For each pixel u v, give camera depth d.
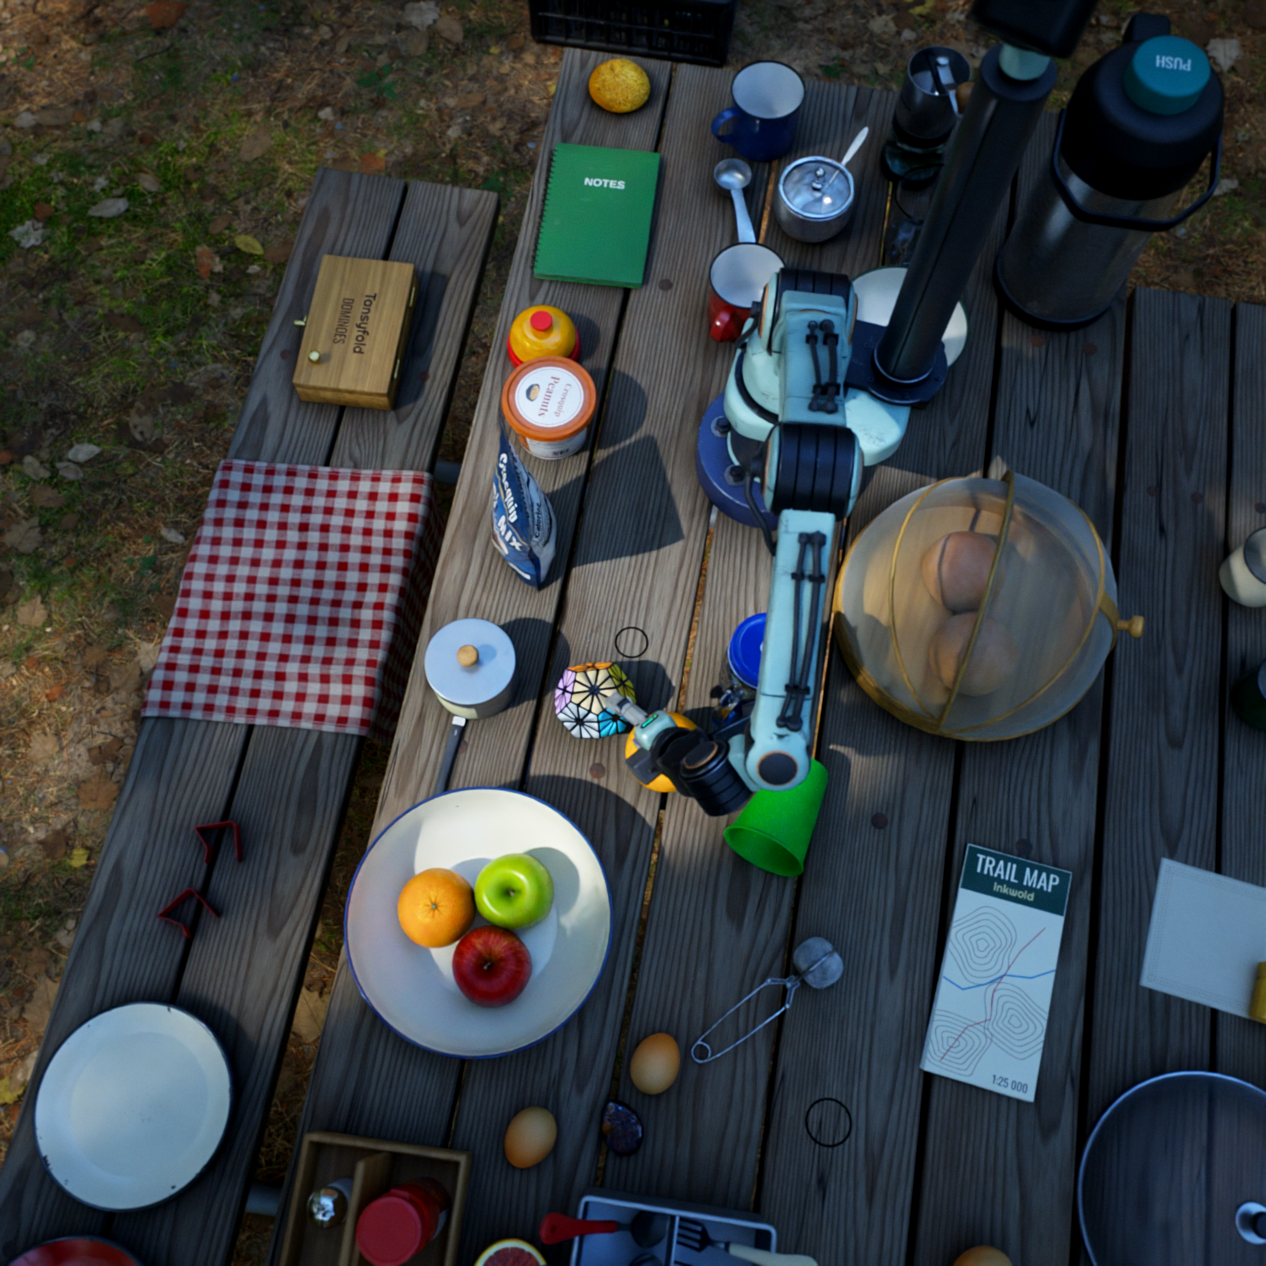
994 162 0.917
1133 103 1.175
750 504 0.903
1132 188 1.217
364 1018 1.217
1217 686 1.638
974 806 1.278
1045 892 1.244
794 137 1.531
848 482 0.866
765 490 0.889
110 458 2.252
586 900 1.228
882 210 1.517
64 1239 1.412
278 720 1.634
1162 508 1.722
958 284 1.065
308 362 1.753
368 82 2.522
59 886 2.004
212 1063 1.482
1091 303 1.410
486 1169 1.171
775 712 0.932
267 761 1.619
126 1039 1.500
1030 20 0.739
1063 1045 1.202
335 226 1.888
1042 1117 1.181
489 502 1.395
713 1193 1.162
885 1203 1.158
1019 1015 1.206
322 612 1.682
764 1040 1.206
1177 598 1.679
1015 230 1.404
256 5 2.592
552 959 1.228
